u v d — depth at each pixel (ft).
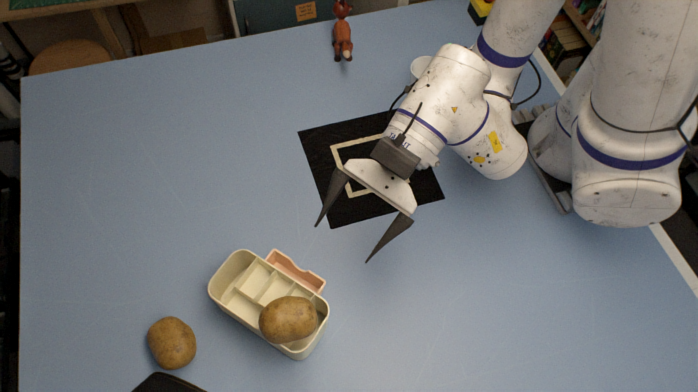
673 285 3.313
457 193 3.596
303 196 3.532
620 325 3.164
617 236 3.475
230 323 3.069
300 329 2.615
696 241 6.560
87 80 3.975
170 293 3.148
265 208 3.473
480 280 3.273
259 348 3.002
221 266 2.932
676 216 6.734
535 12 2.420
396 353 3.019
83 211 3.407
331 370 2.956
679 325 3.181
